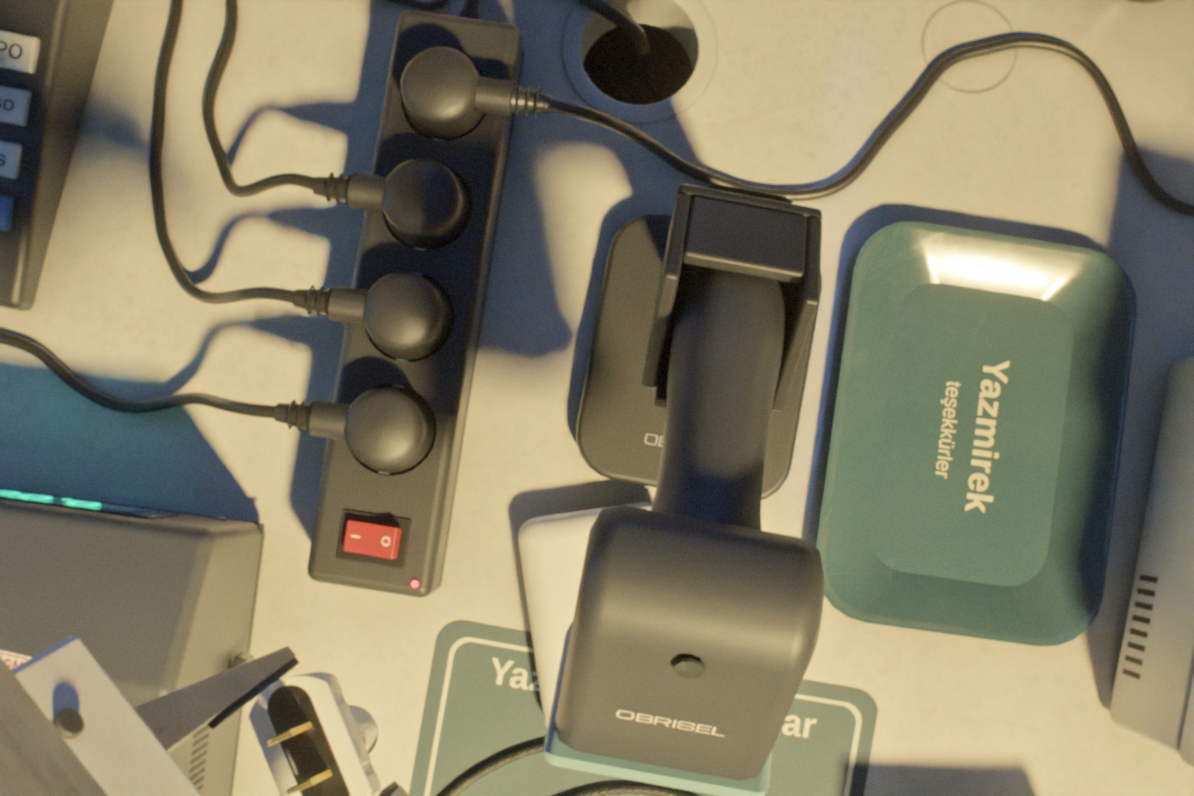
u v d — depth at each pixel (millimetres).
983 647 566
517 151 582
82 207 581
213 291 578
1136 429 573
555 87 585
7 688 161
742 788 380
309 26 587
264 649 566
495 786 561
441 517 531
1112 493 558
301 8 587
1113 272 565
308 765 306
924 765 562
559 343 576
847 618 567
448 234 533
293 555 569
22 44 534
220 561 496
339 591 568
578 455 572
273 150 583
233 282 578
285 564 569
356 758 305
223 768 531
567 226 580
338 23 587
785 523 570
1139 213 580
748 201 429
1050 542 566
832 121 583
